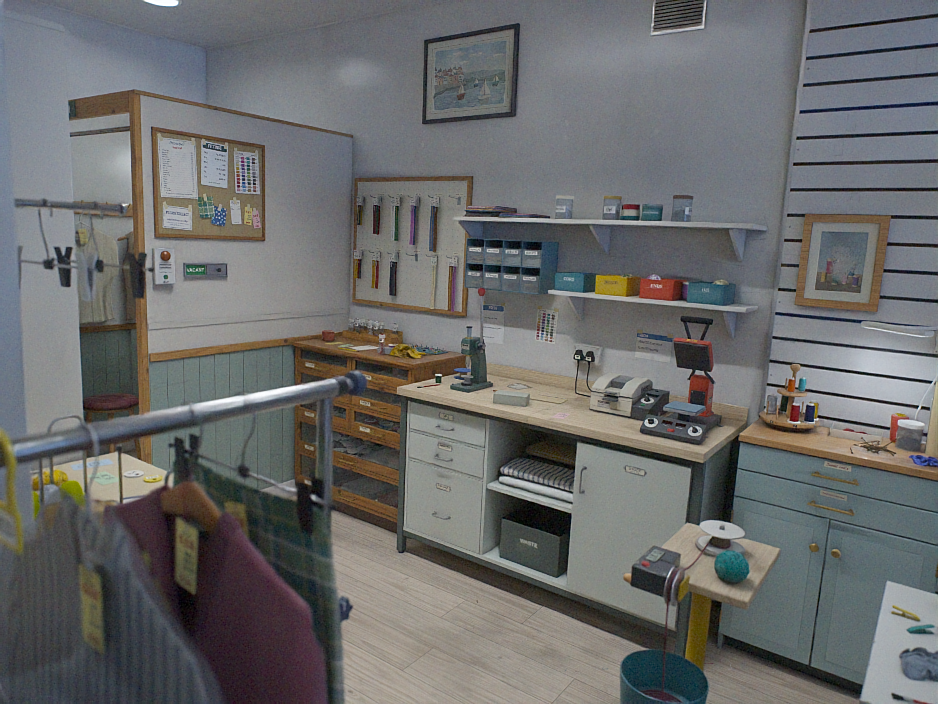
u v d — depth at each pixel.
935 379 2.484
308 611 0.753
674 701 1.487
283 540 0.881
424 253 3.847
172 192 3.209
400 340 3.977
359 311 4.223
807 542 2.473
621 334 3.226
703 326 2.997
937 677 1.310
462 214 3.665
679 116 2.961
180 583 0.874
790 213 2.729
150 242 3.166
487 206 3.335
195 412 0.840
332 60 4.130
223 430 3.625
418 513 3.317
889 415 2.604
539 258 3.434
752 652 2.698
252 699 0.811
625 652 2.672
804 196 2.694
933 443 2.381
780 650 2.571
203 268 3.399
